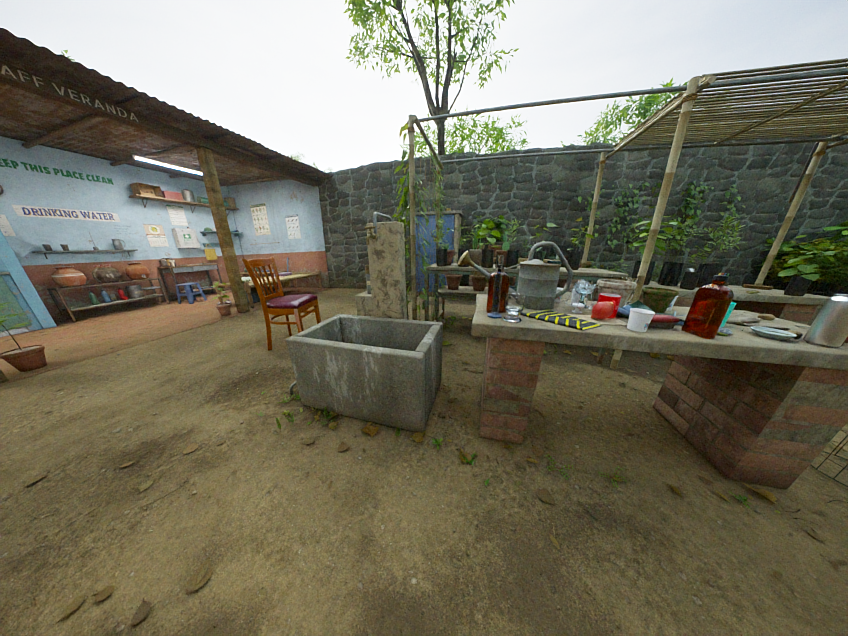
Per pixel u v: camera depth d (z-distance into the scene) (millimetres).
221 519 712
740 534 634
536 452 975
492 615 512
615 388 1420
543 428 1120
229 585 557
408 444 1048
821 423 648
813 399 635
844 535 609
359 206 4517
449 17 4167
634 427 1091
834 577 526
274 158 3399
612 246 3409
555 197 3531
